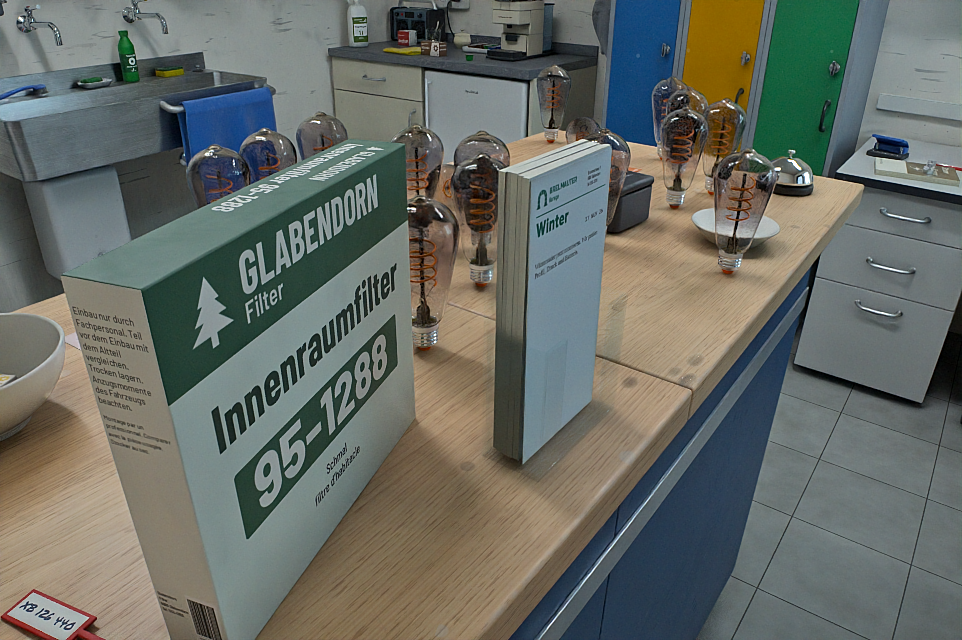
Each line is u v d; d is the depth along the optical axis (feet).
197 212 1.050
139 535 1.043
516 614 1.305
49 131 7.036
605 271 2.589
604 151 1.499
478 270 2.396
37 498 1.471
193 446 0.945
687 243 2.854
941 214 6.684
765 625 5.053
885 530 5.908
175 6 9.198
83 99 8.218
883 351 7.502
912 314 7.184
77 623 1.174
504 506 1.483
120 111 7.573
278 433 1.150
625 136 9.206
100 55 8.602
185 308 0.887
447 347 2.077
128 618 1.208
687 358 2.038
